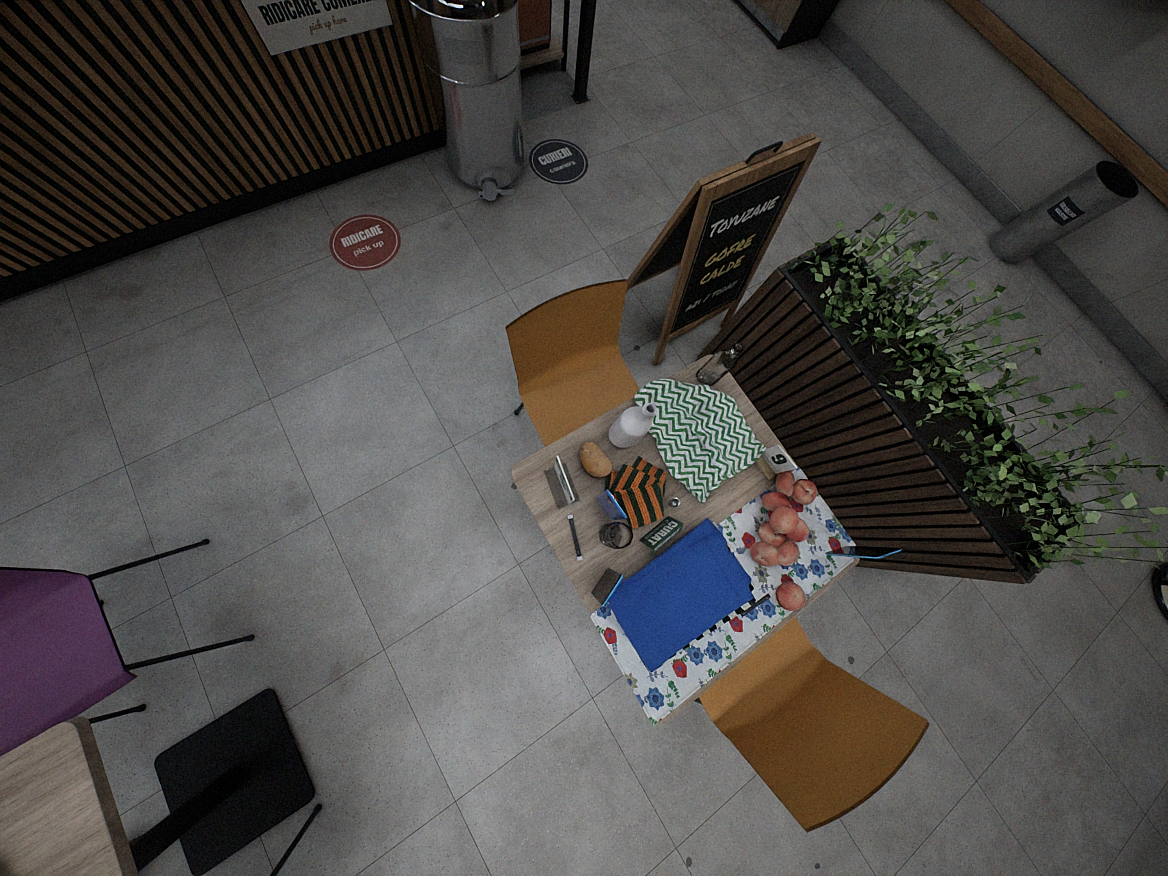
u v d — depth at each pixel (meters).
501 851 1.329
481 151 1.870
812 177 2.406
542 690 1.480
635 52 2.552
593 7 1.944
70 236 1.610
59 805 0.699
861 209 2.376
